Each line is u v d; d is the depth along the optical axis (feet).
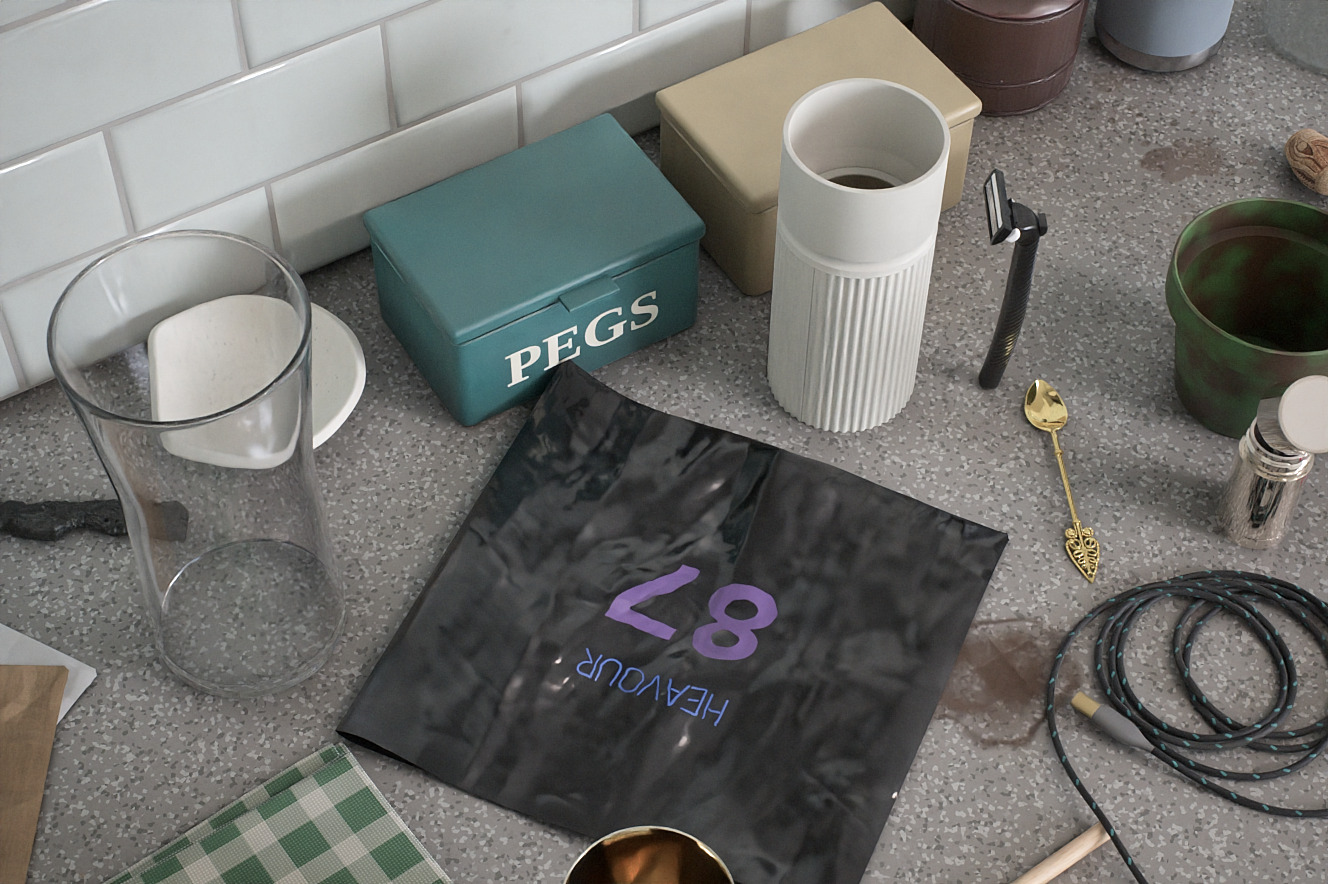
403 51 3.803
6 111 3.437
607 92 4.159
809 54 4.080
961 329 4.013
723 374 3.942
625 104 4.210
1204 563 3.693
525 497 3.707
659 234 3.792
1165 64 4.396
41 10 3.348
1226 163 4.286
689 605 3.618
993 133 4.333
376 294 4.055
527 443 3.790
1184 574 3.665
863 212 3.437
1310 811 3.389
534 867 3.333
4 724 3.469
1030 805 3.406
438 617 3.550
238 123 3.714
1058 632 3.605
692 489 3.758
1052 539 3.721
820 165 3.673
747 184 3.869
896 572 3.646
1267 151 4.307
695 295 3.946
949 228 4.171
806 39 4.106
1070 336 4.005
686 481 3.765
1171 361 3.969
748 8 4.221
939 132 3.519
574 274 3.732
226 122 3.698
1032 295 4.066
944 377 3.942
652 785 3.398
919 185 3.424
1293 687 3.527
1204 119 4.362
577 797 3.389
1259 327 3.975
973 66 4.264
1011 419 3.883
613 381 3.930
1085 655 3.577
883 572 3.647
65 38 3.402
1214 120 4.361
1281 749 3.458
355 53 3.747
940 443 3.848
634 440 3.832
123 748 3.455
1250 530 3.675
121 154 3.624
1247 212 3.830
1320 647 3.591
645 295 3.858
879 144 3.661
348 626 3.601
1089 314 4.038
